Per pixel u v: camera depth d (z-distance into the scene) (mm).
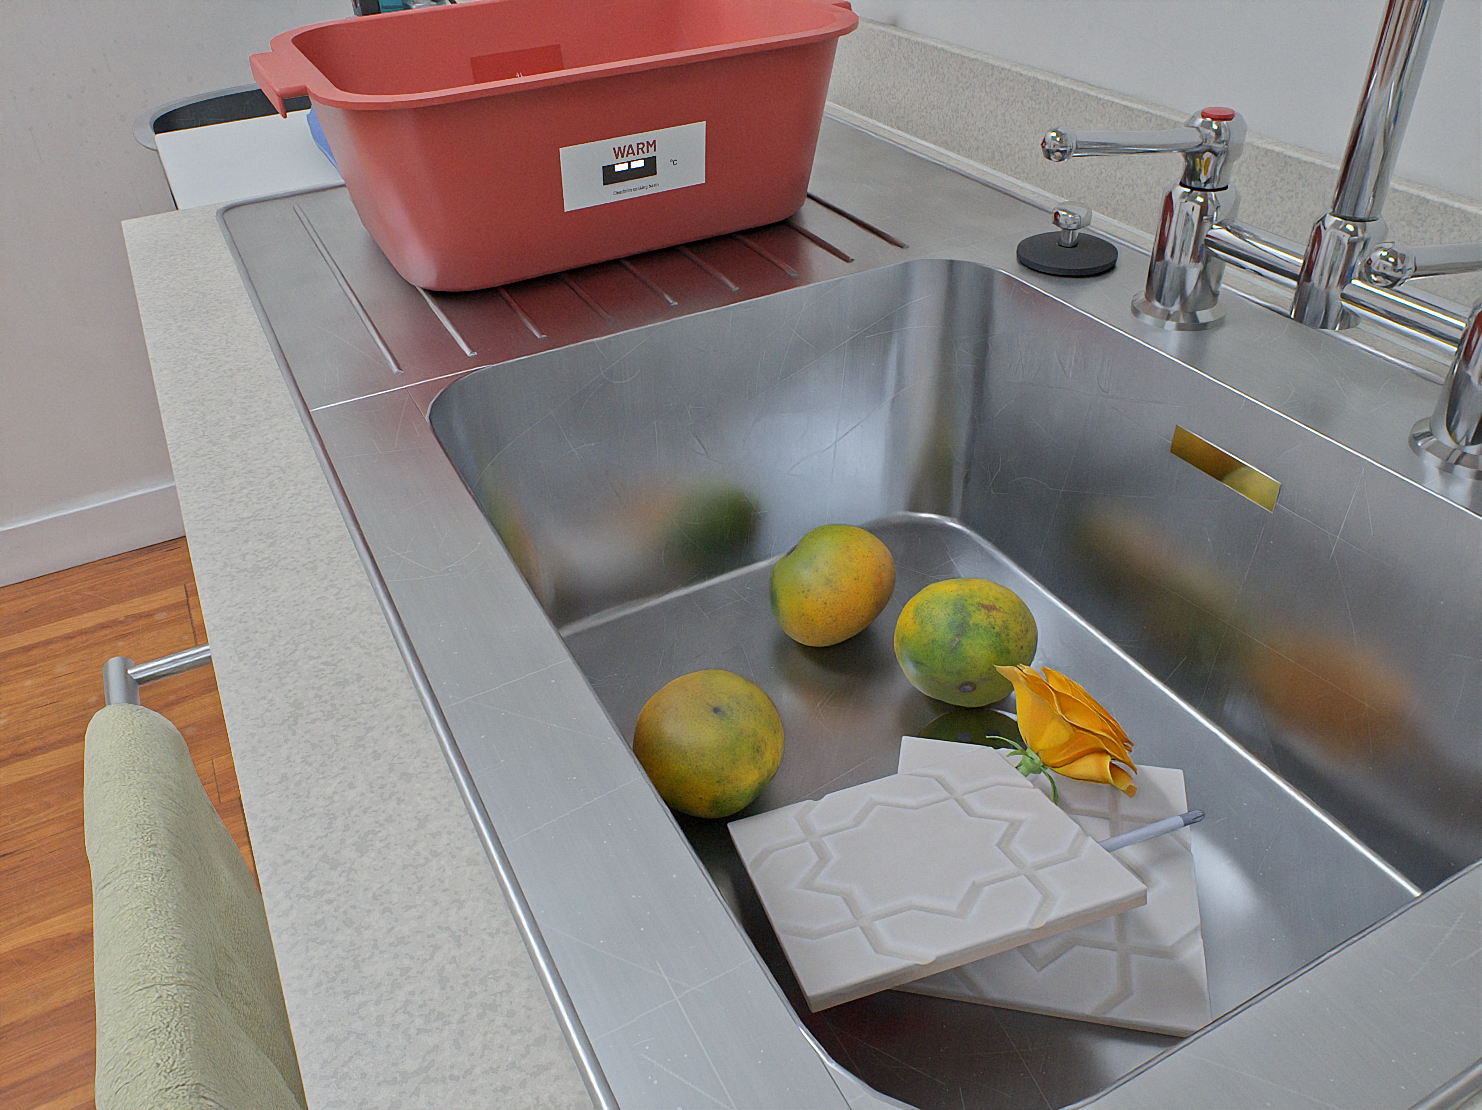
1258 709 606
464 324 669
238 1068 443
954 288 726
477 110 624
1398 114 489
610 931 324
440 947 325
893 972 443
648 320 662
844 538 671
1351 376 572
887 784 582
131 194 1798
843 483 784
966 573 765
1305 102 627
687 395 691
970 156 875
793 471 758
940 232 757
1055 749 553
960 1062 486
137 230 835
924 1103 472
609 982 311
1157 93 716
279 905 339
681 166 706
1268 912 540
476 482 640
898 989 514
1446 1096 273
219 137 1253
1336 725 563
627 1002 306
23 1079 1251
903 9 919
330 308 697
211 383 624
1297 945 525
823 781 620
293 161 1165
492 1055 297
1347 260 524
